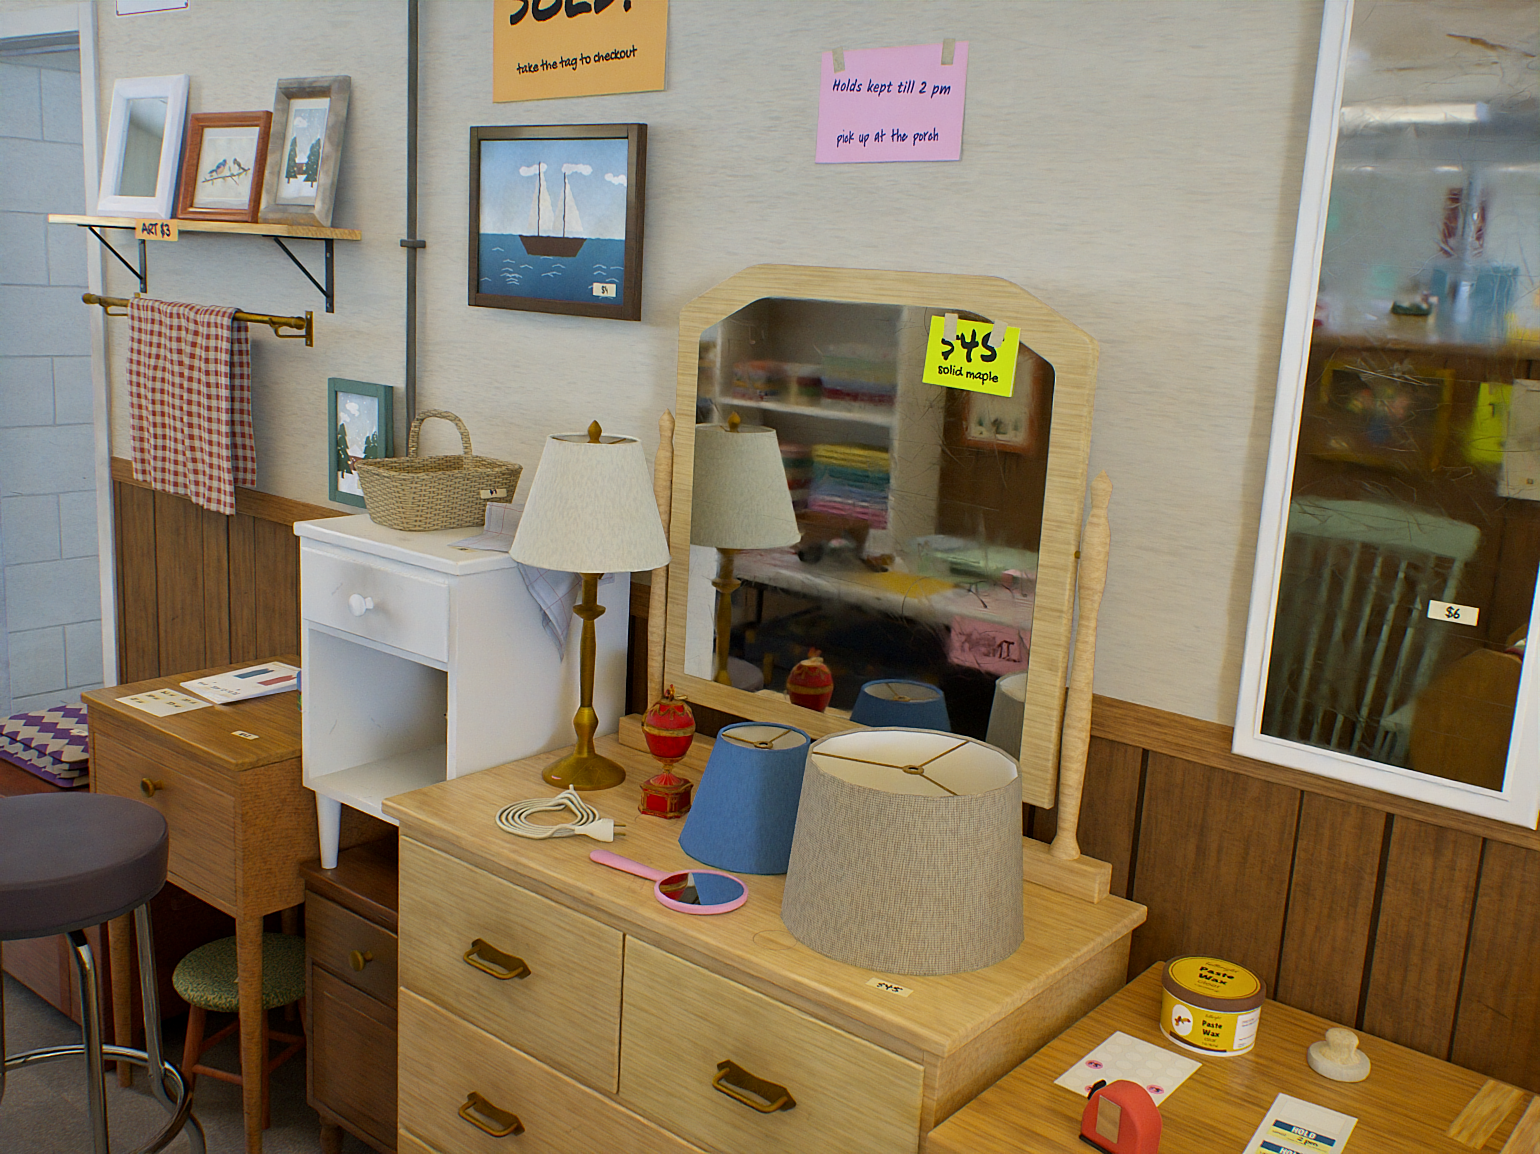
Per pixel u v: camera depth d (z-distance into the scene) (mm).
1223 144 1738
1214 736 1831
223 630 3264
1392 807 1705
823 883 1670
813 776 1695
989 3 1905
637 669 2461
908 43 1988
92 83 3303
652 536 2076
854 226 2080
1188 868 1880
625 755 2304
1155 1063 1633
